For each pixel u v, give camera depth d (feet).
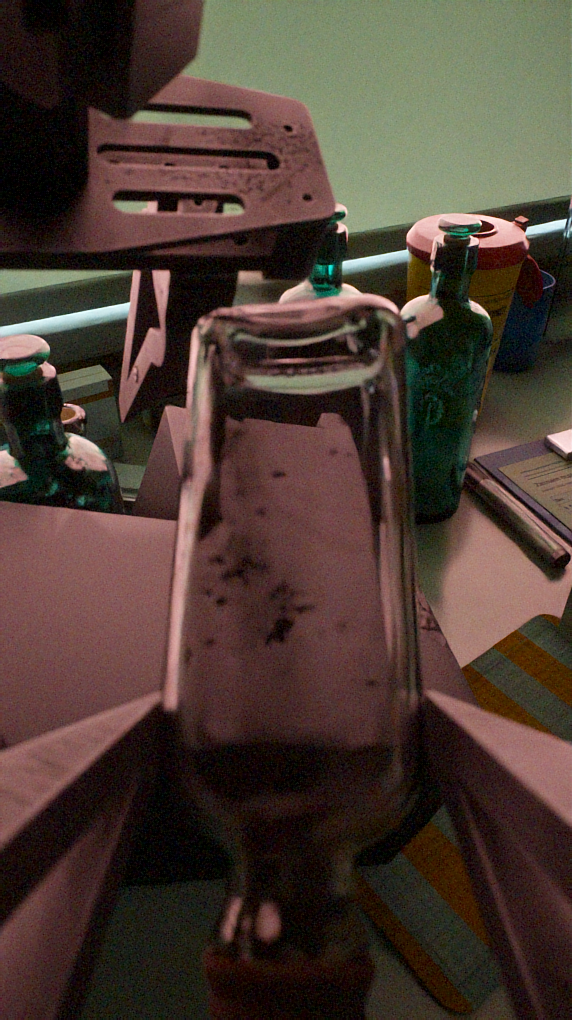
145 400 0.839
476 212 2.588
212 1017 0.371
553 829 0.279
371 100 2.186
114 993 1.036
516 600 1.654
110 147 0.587
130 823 0.394
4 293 1.982
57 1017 0.305
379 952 1.080
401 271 2.498
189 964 1.066
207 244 0.626
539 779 0.305
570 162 2.688
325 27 2.006
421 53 2.180
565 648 1.532
